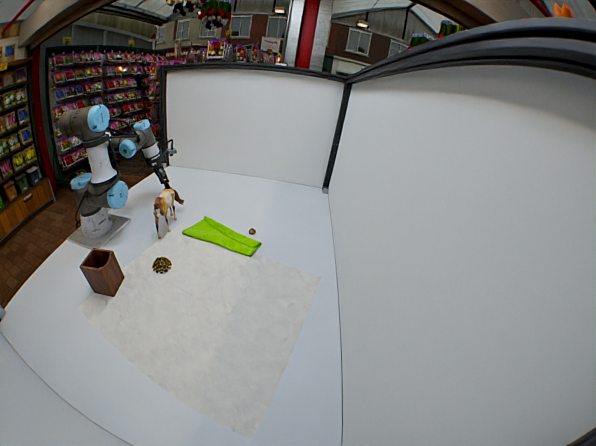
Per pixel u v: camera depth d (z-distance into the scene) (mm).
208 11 2225
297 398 357
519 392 63
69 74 1428
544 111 69
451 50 143
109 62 2043
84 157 2203
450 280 180
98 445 116
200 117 1025
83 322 373
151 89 2107
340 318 524
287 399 353
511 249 110
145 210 792
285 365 414
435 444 110
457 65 165
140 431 238
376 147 470
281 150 1092
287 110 973
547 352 55
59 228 1517
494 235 131
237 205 913
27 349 242
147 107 3262
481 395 95
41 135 1511
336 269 675
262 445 272
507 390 74
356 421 272
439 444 106
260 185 1105
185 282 551
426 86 249
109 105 2371
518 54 66
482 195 150
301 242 768
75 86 1617
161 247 641
